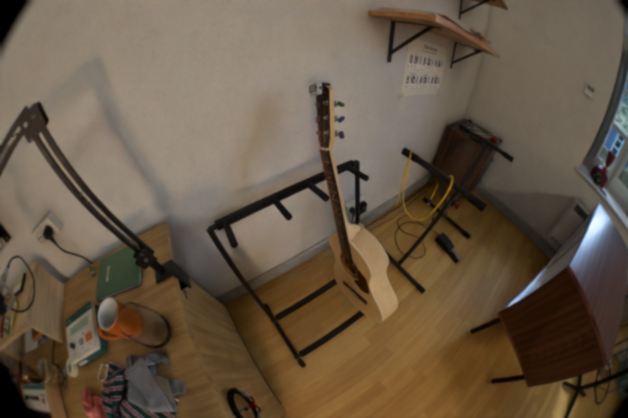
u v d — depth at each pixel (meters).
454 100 1.206
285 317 1.008
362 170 1.047
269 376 0.775
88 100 0.214
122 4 0.135
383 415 0.620
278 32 0.416
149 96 0.328
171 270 0.407
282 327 0.968
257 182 0.704
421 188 1.734
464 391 0.628
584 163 0.795
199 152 0.507
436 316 0.976
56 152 0.118
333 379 0.777
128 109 0.307
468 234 1.334
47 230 0.200
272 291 1.113
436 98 1.048
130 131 0.340
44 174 0.177
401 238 1.371
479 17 0.755
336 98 0.674
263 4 0.339
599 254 0.300
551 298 0.376
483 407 0.516
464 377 0.688
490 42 0.870
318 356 0.863
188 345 0.298
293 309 0.951
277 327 0.947
